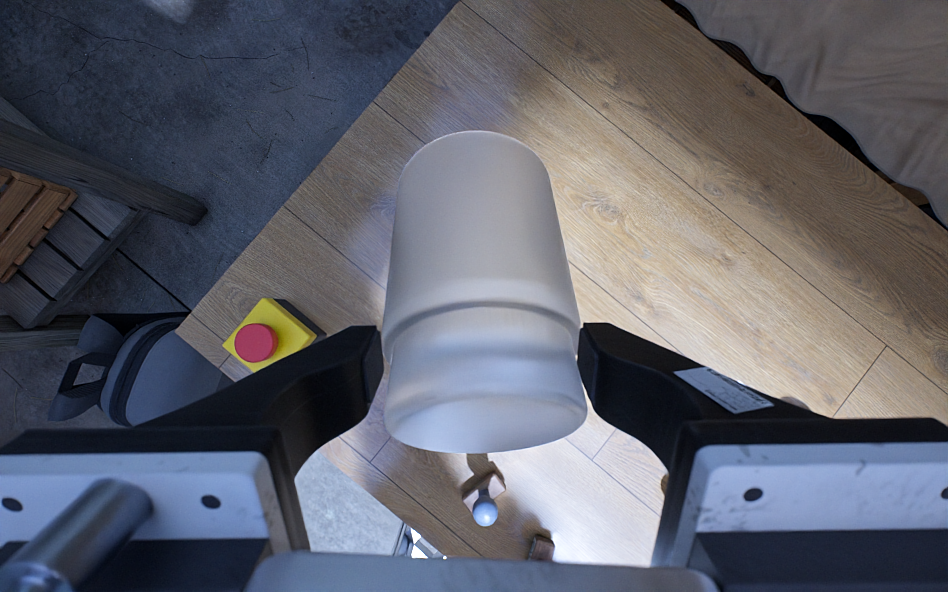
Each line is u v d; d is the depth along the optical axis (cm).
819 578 5.6
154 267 121.4
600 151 51.5
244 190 122.9
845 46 43.7
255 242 50.1
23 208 98.4
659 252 51.1
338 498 119.5
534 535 49.2
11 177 86.0
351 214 50.5
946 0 35.3
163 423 8.3
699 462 6.1
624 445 49.9
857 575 5.6
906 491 6.0
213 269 121.7
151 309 120.8
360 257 50.3
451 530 49.0
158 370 83.3
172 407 86.1
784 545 6.1
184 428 6.7
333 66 125.2
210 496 6.0
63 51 123.6
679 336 50.6
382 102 51.2
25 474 5.8
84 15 124.3
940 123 43.6
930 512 6.2
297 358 11.0
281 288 49.9
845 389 50.8
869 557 5.9
